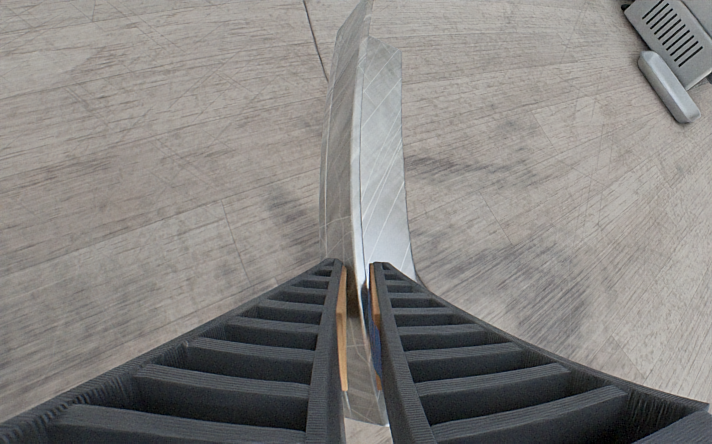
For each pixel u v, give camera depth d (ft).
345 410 0.182
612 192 1.047
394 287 0.198
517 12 1.226
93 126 0.198
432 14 0.915
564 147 1.010
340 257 0.217
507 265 0.684
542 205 0.838
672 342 0.863
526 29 1.206
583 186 0.975
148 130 0.282
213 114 0.389
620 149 1.201
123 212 0.213
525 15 1.252
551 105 1.073
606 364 0.696
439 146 0.723
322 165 0.272
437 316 0.169
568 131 1.061
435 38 0.877
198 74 0.384
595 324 0.743
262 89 0.481
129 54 0.272
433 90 0.788
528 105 1.000
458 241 0.638
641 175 1.203
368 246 0.272
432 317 0.167
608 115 1.267
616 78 1.469
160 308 0.212
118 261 0.184
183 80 0.357
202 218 0.318
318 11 0.644
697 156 1.607
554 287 0.730
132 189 0.235
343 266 0.211
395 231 0.306
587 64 1.365
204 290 0.277
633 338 0.788
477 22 1.038
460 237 0.646
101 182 0.193
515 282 0.674
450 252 0.614
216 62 0.420
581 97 1.210
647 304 0.885
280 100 0.502
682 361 0.845
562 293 0.734
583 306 0.751
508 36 1.110
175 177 0.302
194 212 0.311
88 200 0.169
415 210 0.609
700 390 0.822
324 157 0.273
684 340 0.897
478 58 0.957
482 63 0.957
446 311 0.175
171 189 0.291
